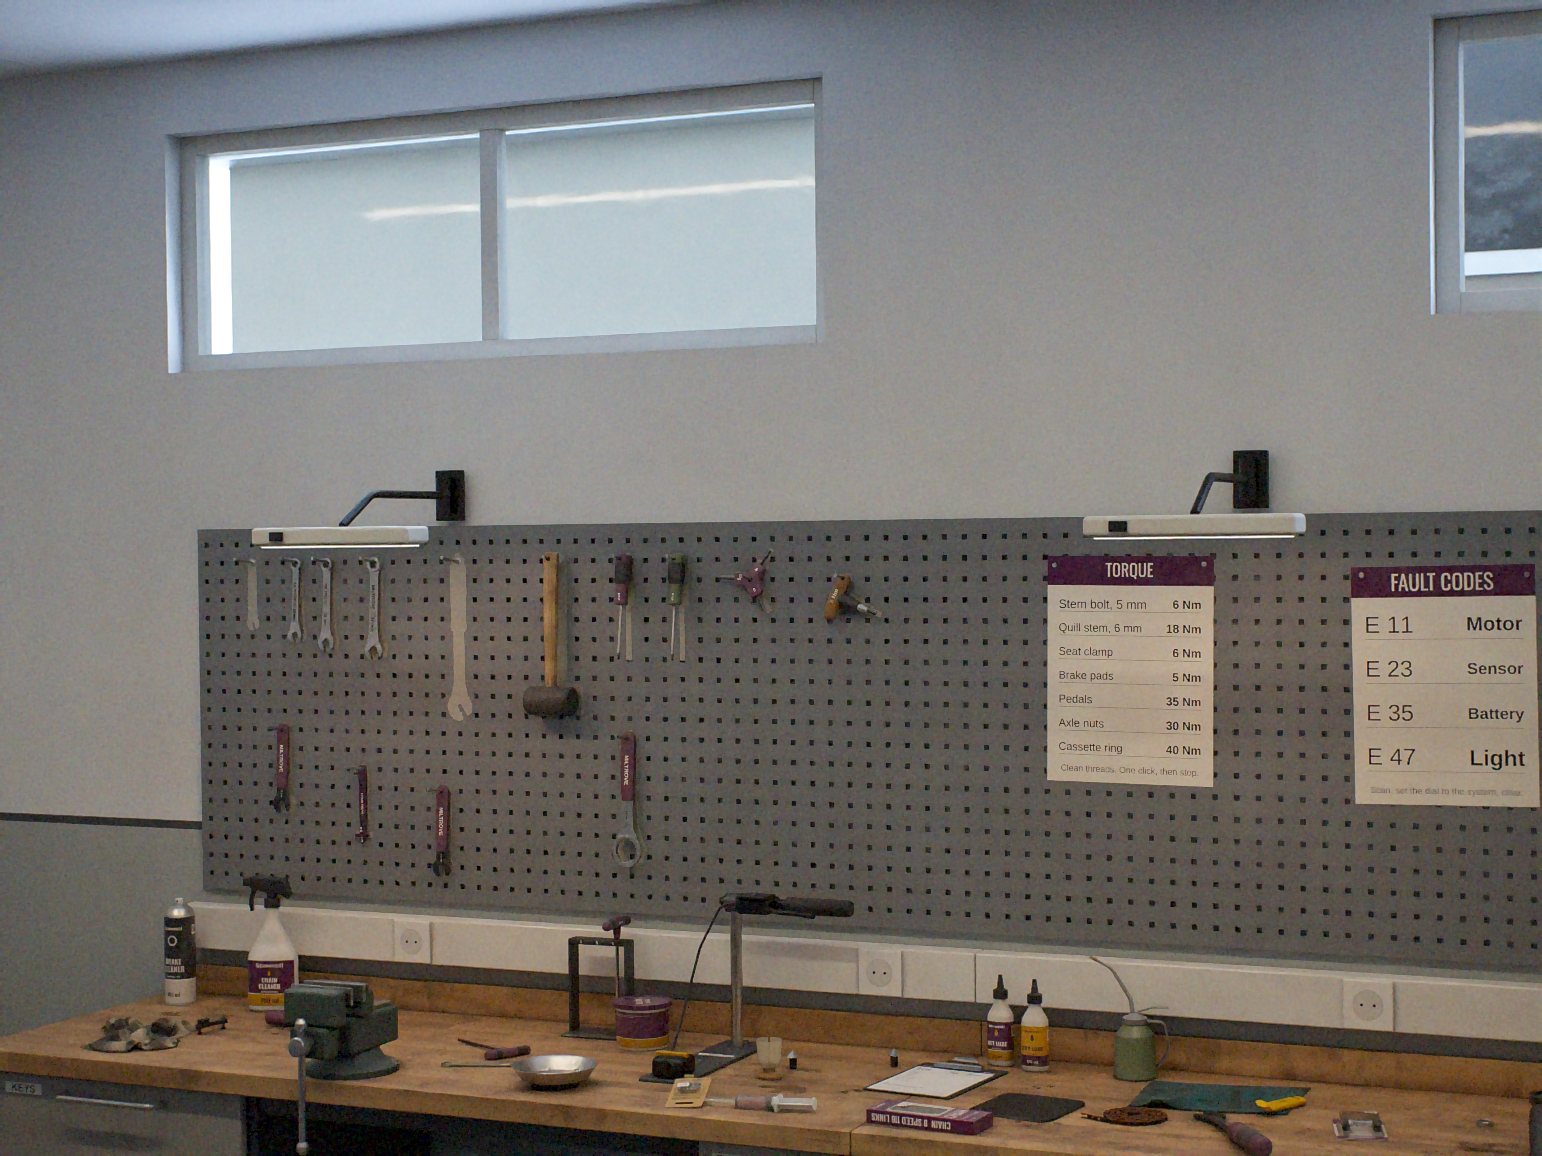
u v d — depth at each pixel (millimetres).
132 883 5323
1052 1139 3881
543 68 4867
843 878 4625
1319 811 4258
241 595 5170
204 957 5250
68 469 5370
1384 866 4215
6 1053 4654
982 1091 4222
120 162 5294
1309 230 4259
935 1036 4551
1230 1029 4347
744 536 4693
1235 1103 4102
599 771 4832
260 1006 5005
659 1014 4591
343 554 5064
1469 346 4154
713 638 4724
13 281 5420
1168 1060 4371
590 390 4840
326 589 5067
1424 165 4177
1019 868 4483
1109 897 4415
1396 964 4226
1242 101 4301
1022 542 4467
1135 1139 3875
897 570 4567
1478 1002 4119
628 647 4799
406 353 5069
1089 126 4415
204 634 5211
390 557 5018
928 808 4570
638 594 4788
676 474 4767
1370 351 4221
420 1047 4642
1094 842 4424
